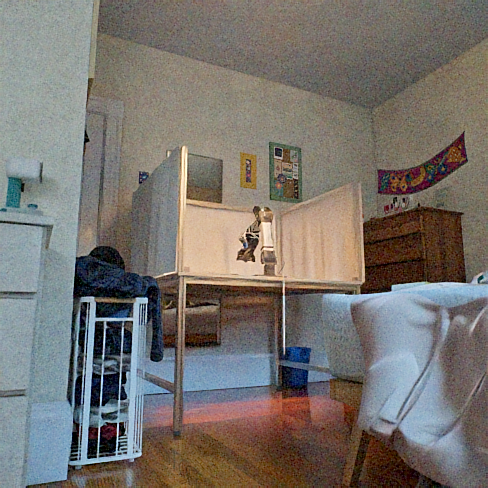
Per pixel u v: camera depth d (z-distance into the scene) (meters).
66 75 1.640
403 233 3.303
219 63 3.673
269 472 1.512
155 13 3.072
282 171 3.825
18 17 1.593
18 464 1.005
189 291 3.069
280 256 3.495
